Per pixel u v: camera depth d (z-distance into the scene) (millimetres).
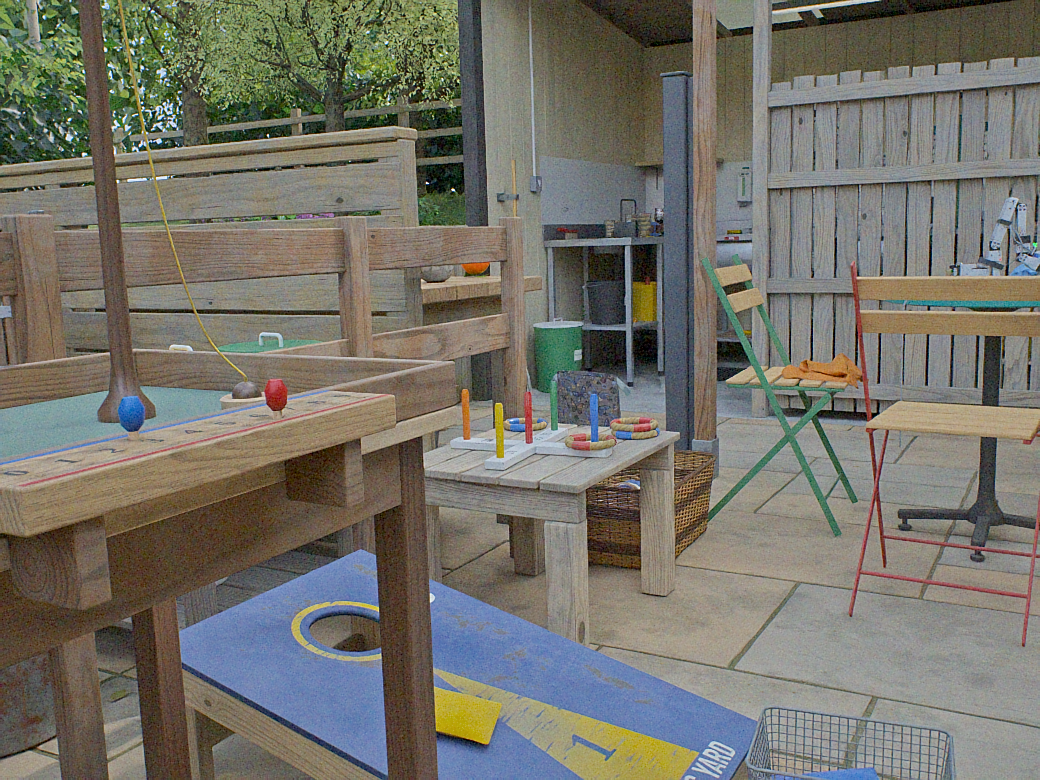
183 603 2321
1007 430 2232
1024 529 3045
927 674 2086
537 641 1887
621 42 7137
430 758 1153
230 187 2723
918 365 4611
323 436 798
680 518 2834
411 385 1037
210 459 695
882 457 2571
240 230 1891
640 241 6070
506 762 1517
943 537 2994
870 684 2046
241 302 2768
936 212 4478
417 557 1111
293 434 767
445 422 1096
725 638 2297
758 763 1616
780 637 2293
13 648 693
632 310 6059
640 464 2559
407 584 1098
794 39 6954
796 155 4740
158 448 674
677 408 3884
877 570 2720
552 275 6263
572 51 6479
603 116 6935
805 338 4847
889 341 4658
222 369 1267
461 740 1551
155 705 1342
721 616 2433
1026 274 2880
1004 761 1735
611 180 7094
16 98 8586
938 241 4492
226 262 1863
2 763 1835
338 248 2139
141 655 1340
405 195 2467
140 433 731
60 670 1591
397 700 1129
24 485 578
